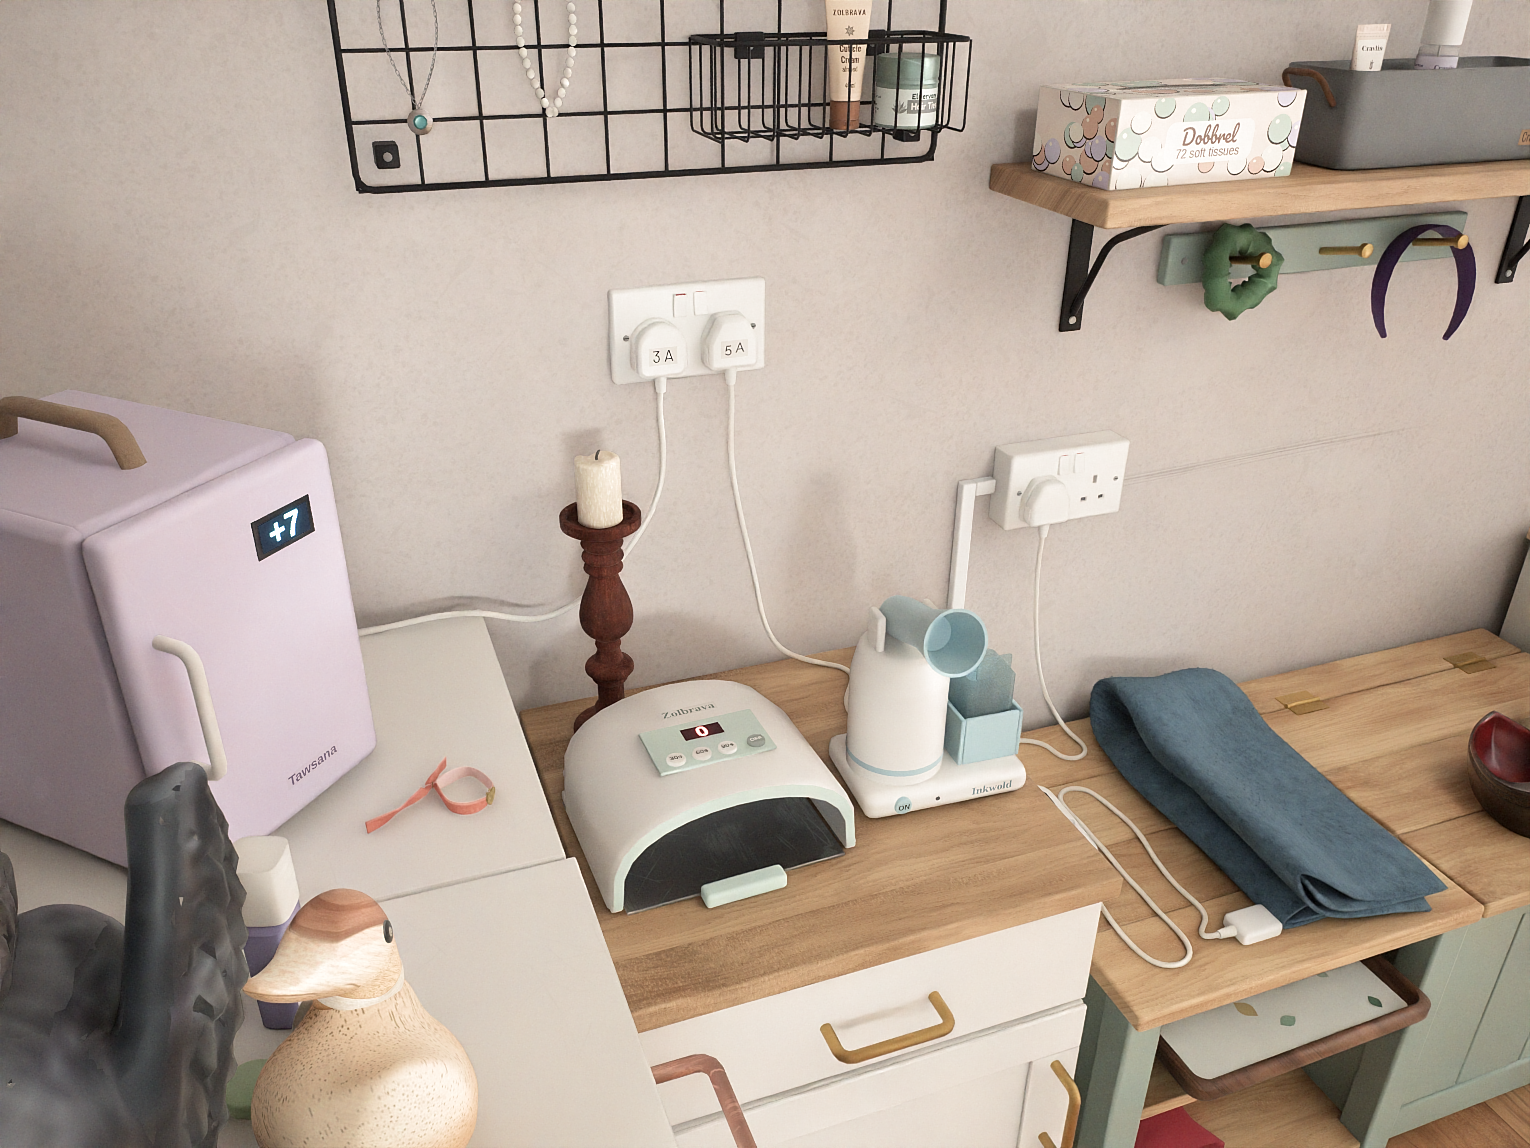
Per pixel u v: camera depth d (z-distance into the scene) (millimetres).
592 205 1025
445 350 1036
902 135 1072
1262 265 1206
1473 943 1292
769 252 1100
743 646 1286
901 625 979
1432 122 1113
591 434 1118
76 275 914
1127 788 1368
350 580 1098
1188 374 1334
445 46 933
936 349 1207
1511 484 1610
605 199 1027
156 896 357
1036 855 1013
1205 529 1449
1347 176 1086
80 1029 365
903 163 1086
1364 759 1423
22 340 920
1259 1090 1455
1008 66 1101
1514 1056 1450
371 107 933
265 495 762
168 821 358
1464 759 1421
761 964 903
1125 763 1375
